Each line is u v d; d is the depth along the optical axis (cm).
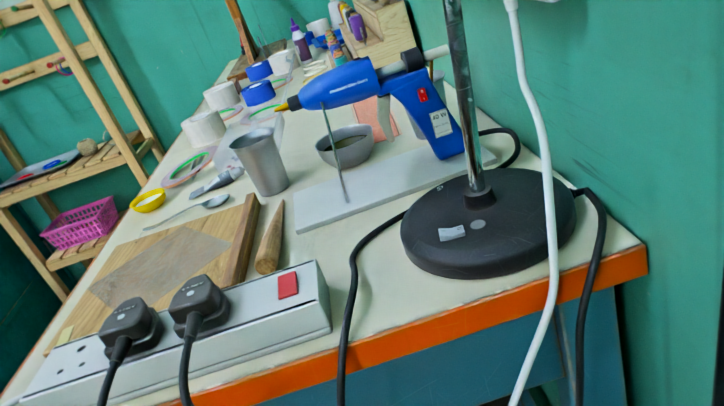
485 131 57.1
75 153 207.2
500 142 58.0
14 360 183.0
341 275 44.9
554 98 43.5
